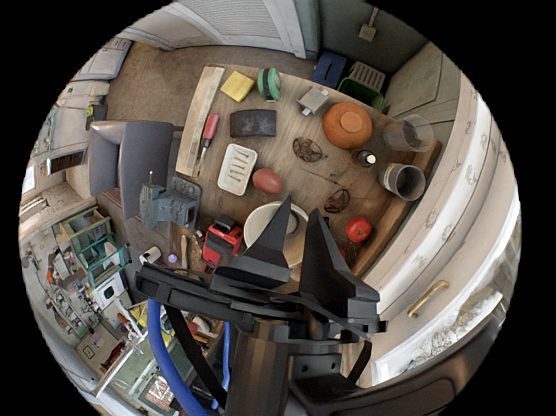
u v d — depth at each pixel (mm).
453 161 181
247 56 920
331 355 61
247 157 423
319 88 313
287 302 97
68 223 1595
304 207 452
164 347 64
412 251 214
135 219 1996
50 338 744
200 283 78
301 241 452
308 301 75
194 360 75
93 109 1125
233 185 472
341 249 436
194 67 1021
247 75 332
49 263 1144
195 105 381
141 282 70
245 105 372
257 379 55
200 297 78
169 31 564
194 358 76
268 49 863
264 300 79
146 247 2169
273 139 397
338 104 301
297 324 81
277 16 427
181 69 1041
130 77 1115
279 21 474
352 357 290
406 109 420
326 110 335
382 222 393
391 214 362
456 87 138
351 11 253
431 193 237
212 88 355
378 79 656
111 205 2071
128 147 754
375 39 396
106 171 1028
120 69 1054
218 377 214
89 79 809
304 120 359
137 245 2232
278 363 57
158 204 443
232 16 464
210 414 131
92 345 2196
